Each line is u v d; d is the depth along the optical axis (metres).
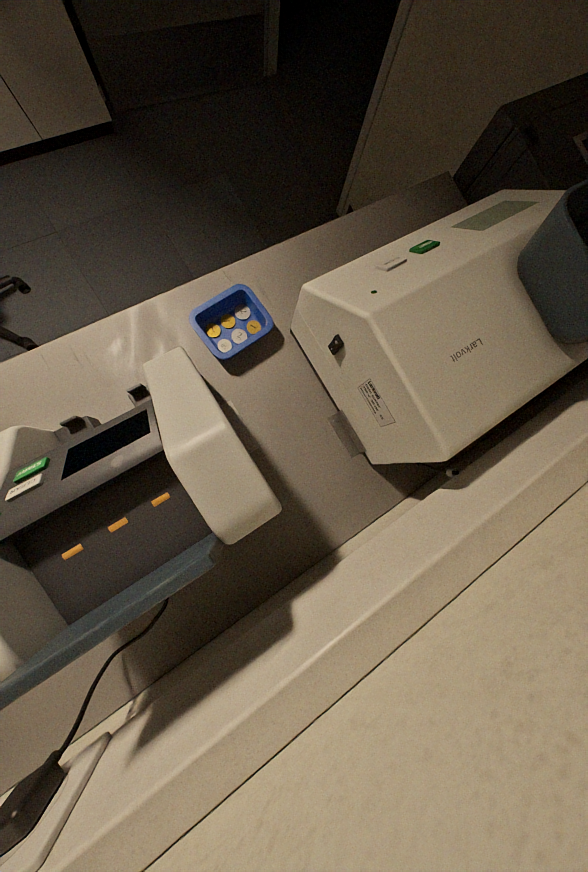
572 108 0.461
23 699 0.340
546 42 0.641
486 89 0.765
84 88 1.078
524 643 0.168
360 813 0.139
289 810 0.157
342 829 0.138
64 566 0.215
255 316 0.424
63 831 0.182
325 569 0.395
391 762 0.151
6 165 1.183
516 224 0.305
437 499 0.311
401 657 0.205
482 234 0.307
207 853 0.161
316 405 0.441
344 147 1.518
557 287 0.253
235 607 0.395
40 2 0.874
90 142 1.257
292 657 0.210
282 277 0.445
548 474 0.250
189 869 0.158
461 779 0.131
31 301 1.165
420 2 0.785
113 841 0.166
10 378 0.361
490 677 0.162
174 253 1.296
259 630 0.270
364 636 0.206
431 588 0.219
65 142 1.221
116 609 0.162
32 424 0.362
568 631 0.161
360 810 0.140
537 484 0.246
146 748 0.209
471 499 0.271
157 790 0.173
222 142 1.381
